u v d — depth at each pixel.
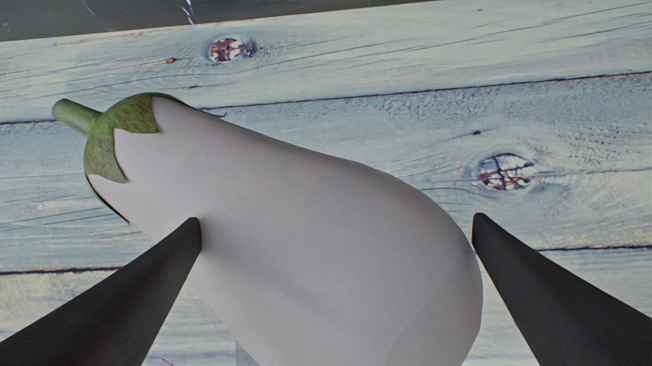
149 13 0.640
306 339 0.130
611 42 0.572
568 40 0.580
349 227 0.134
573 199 0.516
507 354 0.474
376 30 0.620
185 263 0.135
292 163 0.156
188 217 0.156
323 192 0.143
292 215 0.139
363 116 0.582
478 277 0.146
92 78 0.653
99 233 0.574
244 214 0.146
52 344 0.083
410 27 0.615
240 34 0.646
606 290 0.482
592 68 0.564
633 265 0.487
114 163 0.172
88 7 0.628
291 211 0.140
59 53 0.675
